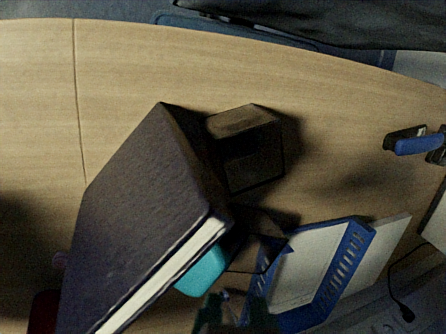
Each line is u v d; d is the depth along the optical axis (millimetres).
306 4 290
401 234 651
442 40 270
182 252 116
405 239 736
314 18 340
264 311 150
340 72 355
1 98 224
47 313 313
